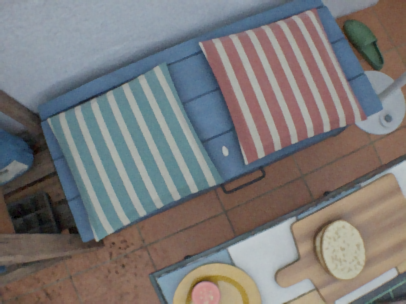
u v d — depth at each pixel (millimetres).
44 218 1301
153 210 1081
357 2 1635
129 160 1071
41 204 1310
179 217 1555
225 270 809
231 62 1131
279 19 1228
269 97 1106
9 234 791
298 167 1594
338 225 792
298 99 1105
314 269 806
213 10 1232
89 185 1065
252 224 1550
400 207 830
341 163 1597
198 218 1554
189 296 804
